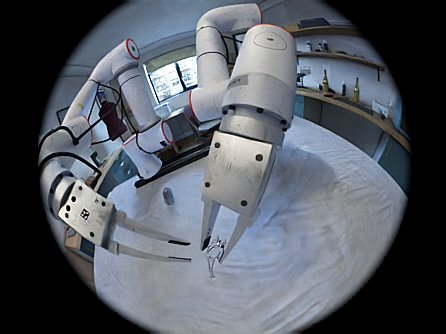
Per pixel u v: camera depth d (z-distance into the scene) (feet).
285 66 0.245
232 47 6.349
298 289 0.332
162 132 1.373
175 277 0.594
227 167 0.349
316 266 0.421
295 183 1.109
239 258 0.703
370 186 0.587
